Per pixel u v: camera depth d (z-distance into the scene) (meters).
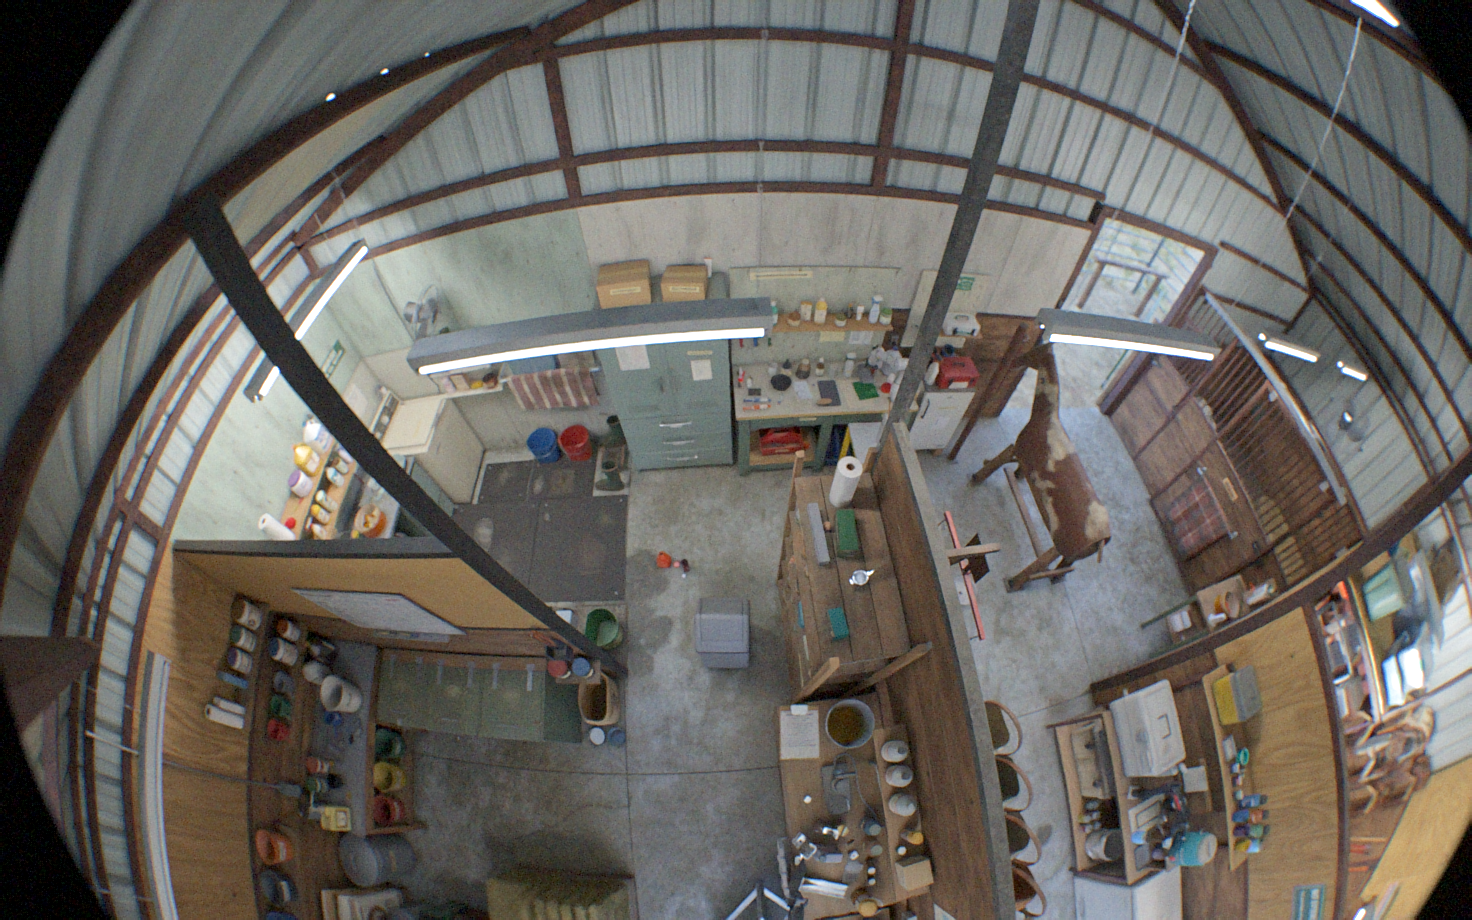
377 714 2.264
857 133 2.414
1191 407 3.650
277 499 2.153
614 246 2.868
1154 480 4.312
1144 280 7.500
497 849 2.461
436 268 2.686
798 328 3.422
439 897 2.110
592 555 3.882
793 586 2.833
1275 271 2.850
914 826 1.710
